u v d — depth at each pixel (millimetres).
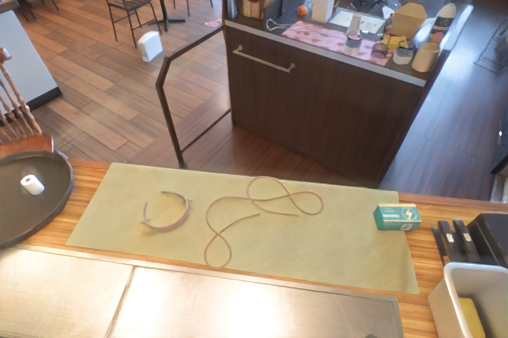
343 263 821
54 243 880
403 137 1728
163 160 2442
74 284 796
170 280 798
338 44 1707
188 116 2811
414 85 1509
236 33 1994
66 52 3685
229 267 820
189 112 2851
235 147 2525
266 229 895
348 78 1706
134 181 1029
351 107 1817
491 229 773
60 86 3190
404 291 769
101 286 791
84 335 715
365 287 777
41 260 843
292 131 2271
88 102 2990
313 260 828
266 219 918
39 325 732
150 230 885
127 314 744
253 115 2431
